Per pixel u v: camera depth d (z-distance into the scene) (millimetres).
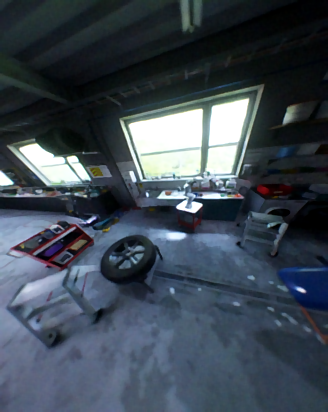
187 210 1899
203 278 1421
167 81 1435
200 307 1163
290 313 1054
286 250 1655
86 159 2744
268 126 1656
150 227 2538
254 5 1032
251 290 1308
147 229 2482
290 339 917
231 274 1428
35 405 776
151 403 741
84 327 1117
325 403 685
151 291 1261
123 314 1177
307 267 881
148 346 963
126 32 1141
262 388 747
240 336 959
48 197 3432
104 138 2336
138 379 825
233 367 829
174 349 933
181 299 1243
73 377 862
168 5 986
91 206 3173
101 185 3193
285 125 1378
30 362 951
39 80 1496
